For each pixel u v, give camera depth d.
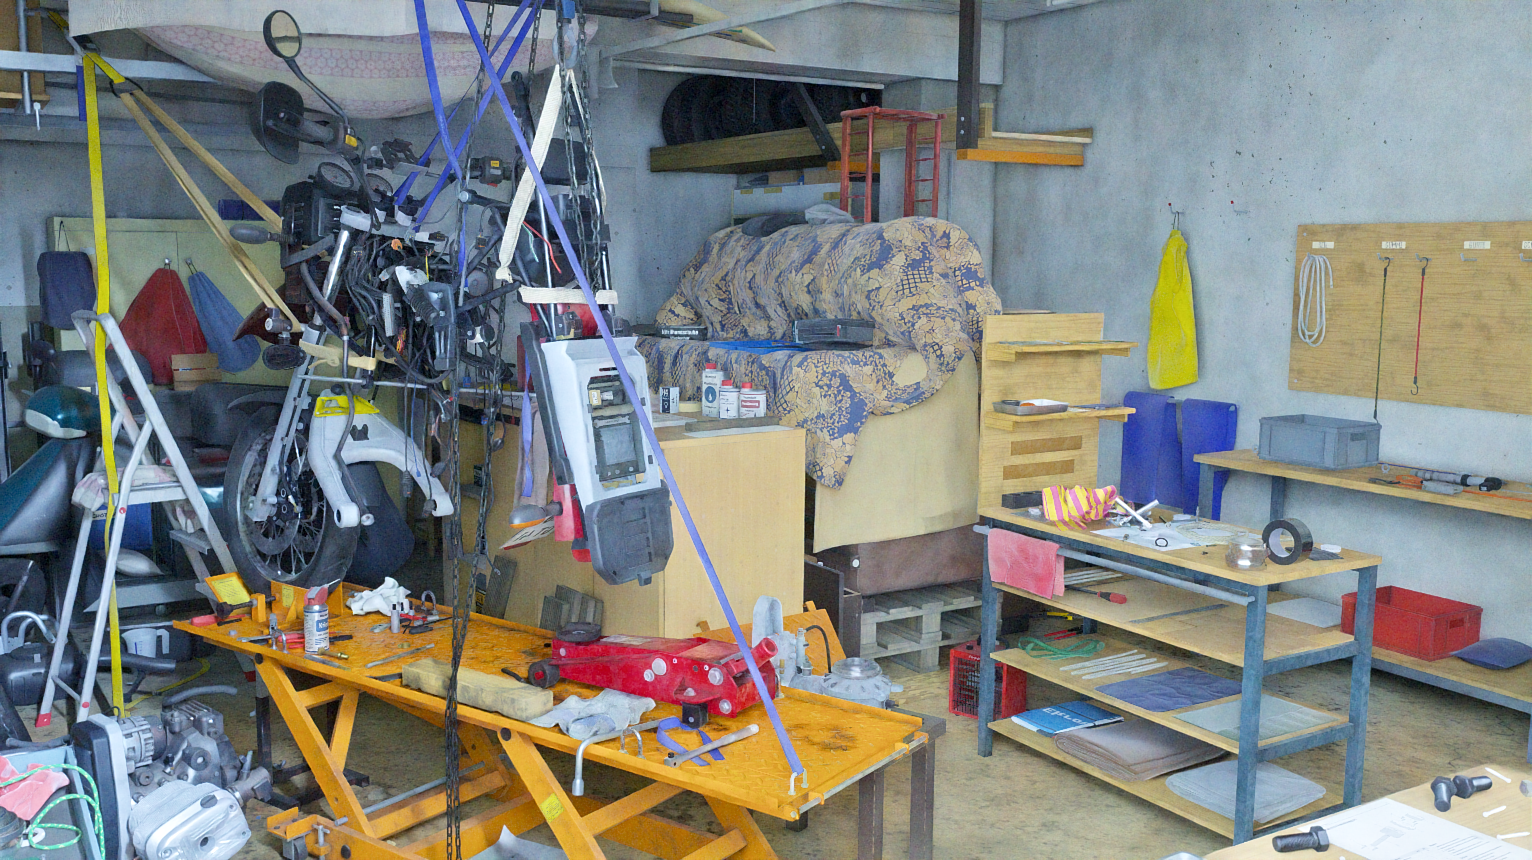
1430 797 2.025
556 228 2.933
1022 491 4.493
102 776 3.366
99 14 3.950
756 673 2.835
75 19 3.924
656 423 4.677
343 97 4.468
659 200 9.351
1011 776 4.332
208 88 6.827
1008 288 7.274
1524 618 4.982
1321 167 5.592
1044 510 4.218
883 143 7.000
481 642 3.864
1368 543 5.514
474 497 5.588
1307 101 5.629
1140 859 3.744
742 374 5.297
